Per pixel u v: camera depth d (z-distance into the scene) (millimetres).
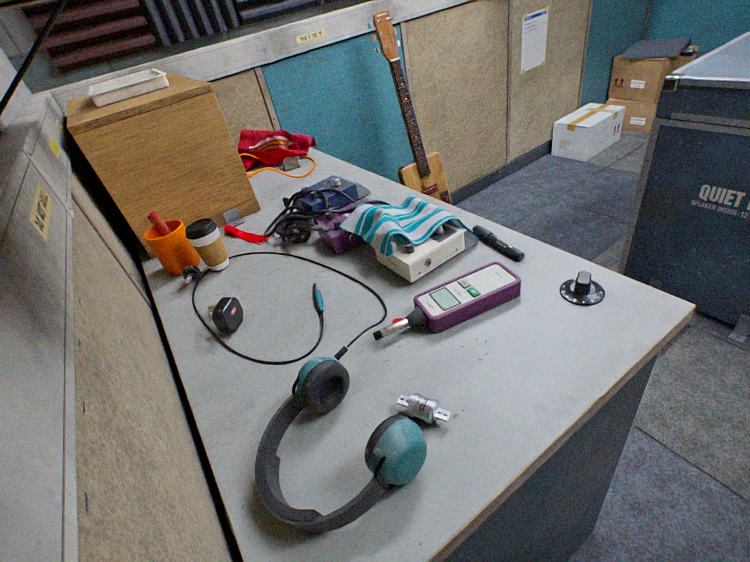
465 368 540
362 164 1921
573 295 599
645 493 1032
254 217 1051
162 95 870
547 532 680
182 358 667
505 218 2184
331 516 386
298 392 497
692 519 970
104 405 330
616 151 2550
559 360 521
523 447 441
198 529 382
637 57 2521
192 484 442
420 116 1995
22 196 393
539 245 721
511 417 472
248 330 691
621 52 2708
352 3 1620
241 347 660
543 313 591
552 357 527
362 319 657
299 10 1507
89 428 283
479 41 2005
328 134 1757
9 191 365
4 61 1063
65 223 498
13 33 1132
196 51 1351
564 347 536
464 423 477
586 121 2473
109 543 229
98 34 1196
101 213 907
